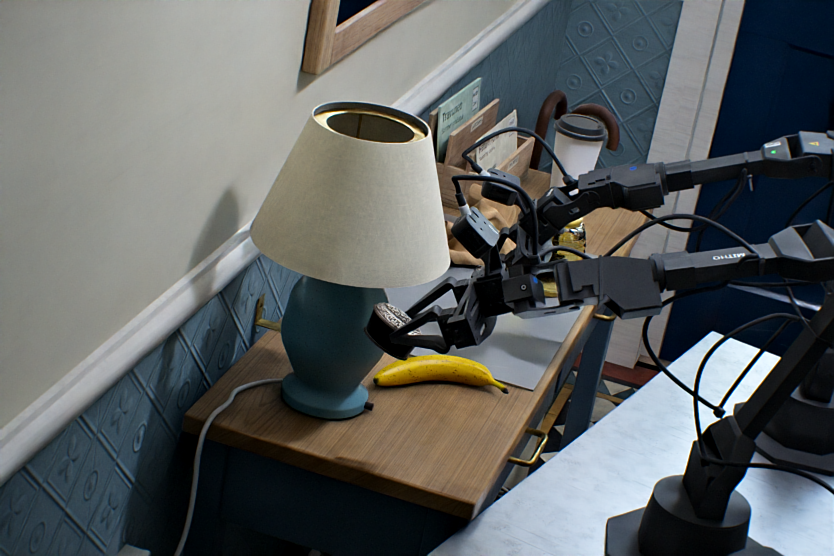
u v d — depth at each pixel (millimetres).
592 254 2982
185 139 2083
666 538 2189
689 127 4285
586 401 3372
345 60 2615
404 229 2184
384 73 2840
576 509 2315
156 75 1944
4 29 1573
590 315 2787
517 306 2071
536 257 2074
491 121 3231
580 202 2484
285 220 2193
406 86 2994
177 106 2030
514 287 2074
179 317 2159
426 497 2212
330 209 2165
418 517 2259
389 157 2162
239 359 2433
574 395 3375
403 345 2138
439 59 3163
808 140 2451
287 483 2297
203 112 2115
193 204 2170
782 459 2519
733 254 2090
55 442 1950
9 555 1906
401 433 2324
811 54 4226
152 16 1887
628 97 4316
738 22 4240
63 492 2011
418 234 2199
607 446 2486
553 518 2285
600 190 2479
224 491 2328
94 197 1874
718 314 4499
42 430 1850
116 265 1985
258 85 2278
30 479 1908
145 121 1951
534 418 2634
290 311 2291
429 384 2463
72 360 1936
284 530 2322
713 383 2728
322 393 2319
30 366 1831
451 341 2089
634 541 2249
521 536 2232
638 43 4265
